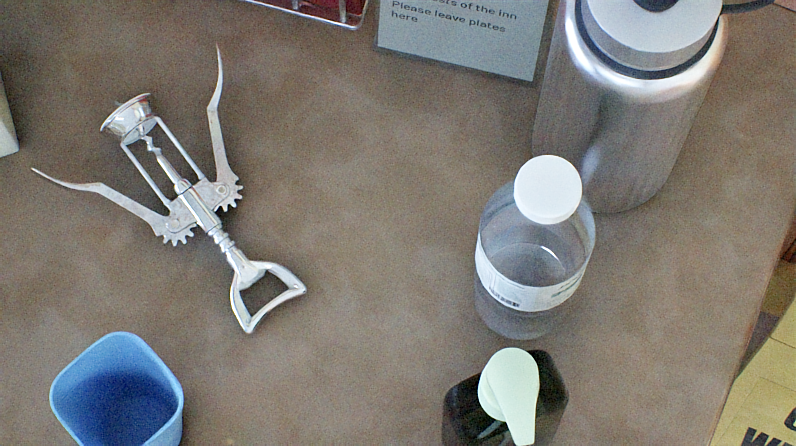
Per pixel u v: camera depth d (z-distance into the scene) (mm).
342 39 1112
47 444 1032
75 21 1115
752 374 1334
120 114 1054
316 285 1062
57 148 1089
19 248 1069
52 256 1067
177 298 1059
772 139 1091
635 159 977
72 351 1049
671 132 950
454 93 1100
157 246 1069
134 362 989
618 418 1037
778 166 1086
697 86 895
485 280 969
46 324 1054
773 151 1089
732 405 1384
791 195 1080
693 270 1065
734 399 1375
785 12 1118
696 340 1051
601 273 1064
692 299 1059
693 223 1074
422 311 1057
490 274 949
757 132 1093
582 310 1057
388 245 1070
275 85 1102
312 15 1112
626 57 868
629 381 1044
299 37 1112
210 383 1043
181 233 1057
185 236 1058
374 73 1104
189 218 1057
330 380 1044
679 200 1079
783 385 1328
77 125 1094
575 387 1043
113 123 1056
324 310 1057
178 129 1093
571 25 896
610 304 1058
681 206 1078
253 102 1098
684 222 1074
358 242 1070
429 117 1095
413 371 1046
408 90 1101
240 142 1090
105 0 1120
